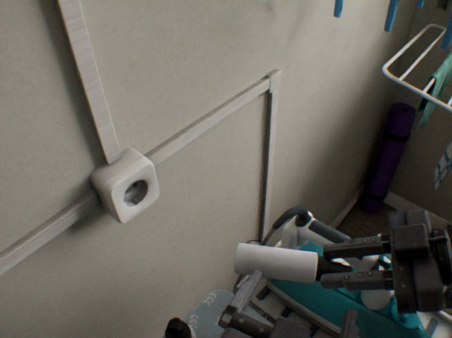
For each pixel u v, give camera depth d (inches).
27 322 18.53
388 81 53.51
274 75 25.64
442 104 32.38
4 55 11.96
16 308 17.50
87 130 16.33
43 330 19.81
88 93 14.93
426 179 63.12
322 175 47.29
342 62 35.70
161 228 24.47
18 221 15.48
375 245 15.81
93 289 21.75
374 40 40.46
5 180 14.14
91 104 15.30
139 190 19.24
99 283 21.95
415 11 49.27
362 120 51.04
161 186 22.44
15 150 13.94
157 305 29.03
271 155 31.26
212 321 21.04
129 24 15.41
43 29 12.62
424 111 37.89
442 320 20.58
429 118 56.70
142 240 23.43
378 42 41.91
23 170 14.62
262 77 25.55
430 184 63.01
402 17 45.44
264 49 24.17
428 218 14.98
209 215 28.72
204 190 26.47
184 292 31.73
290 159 36.23
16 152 14.01
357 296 19.04
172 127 20.77
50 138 14.99
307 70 30.44
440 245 13.42
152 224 23.49
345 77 38.17
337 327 19.74
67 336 21.78
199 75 20.48
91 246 19.95
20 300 17.49
